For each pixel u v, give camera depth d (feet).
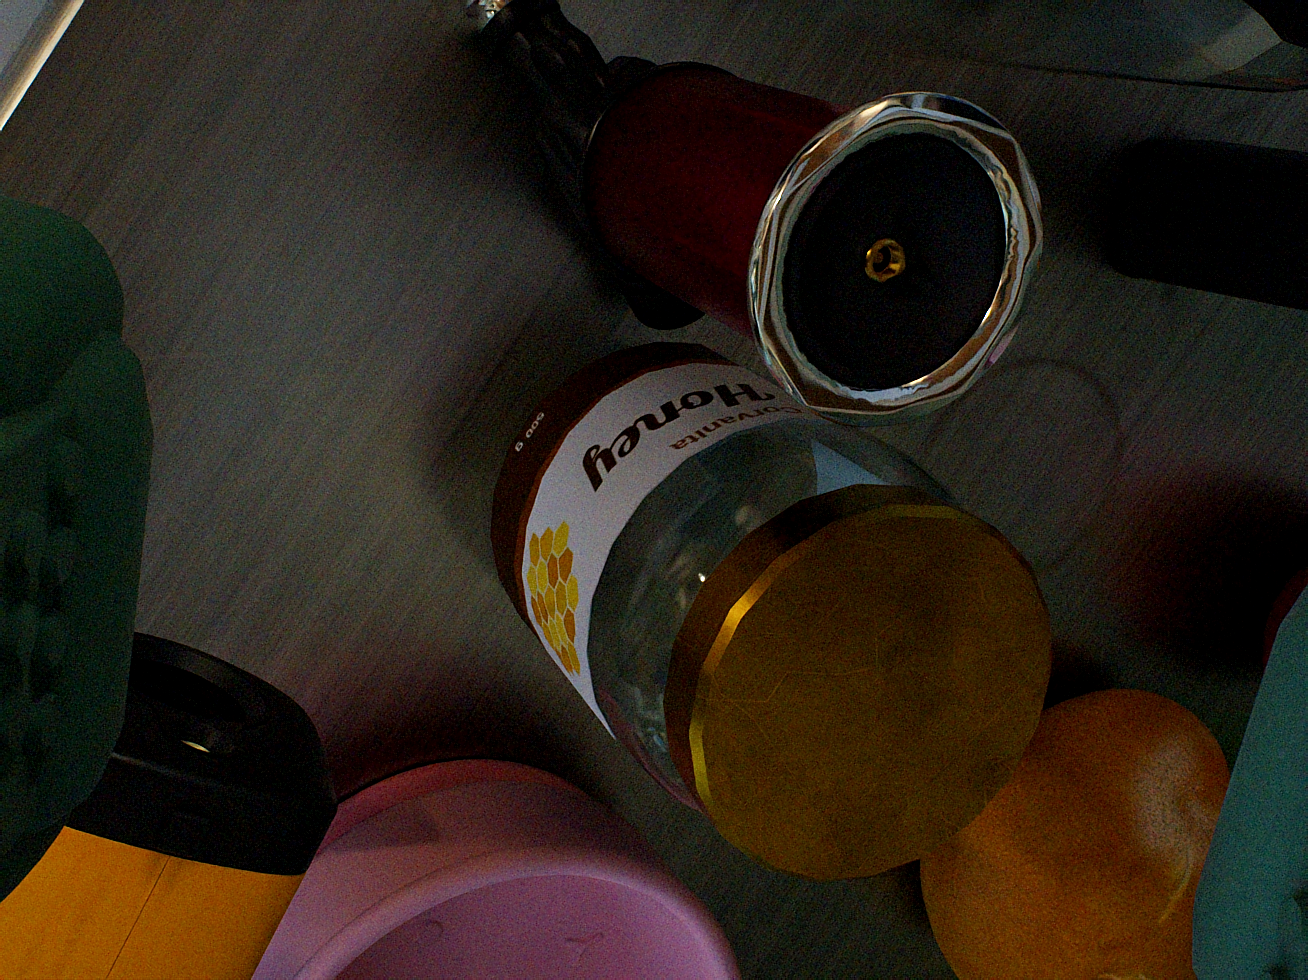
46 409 0.221
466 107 1.073
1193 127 1.320
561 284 1.140
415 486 1.145
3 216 0.226
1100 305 1.340
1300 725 0.245
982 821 1.333
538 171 1.107
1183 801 1.335
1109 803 1.318
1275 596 1.533
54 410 0.222
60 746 0.244
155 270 1.027
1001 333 0.757
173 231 1.024
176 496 1.078
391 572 1.158
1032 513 1.383
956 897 1.348
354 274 1.078
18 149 0.975
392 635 1.175
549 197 1.116
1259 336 1.421
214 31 0.997
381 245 1.079
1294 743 0.246
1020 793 1.330
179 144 1.009
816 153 0.679
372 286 1.086
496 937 1.196
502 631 1.211
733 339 1.211
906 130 0.696
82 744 0.248
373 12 1.031
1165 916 1.317
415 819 1.117
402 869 1.062
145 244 1.020
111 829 0.615
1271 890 0.249
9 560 0.210
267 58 1.014
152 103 0.996
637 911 1.236
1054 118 1.263
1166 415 1.408
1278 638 0.256
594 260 1.145
